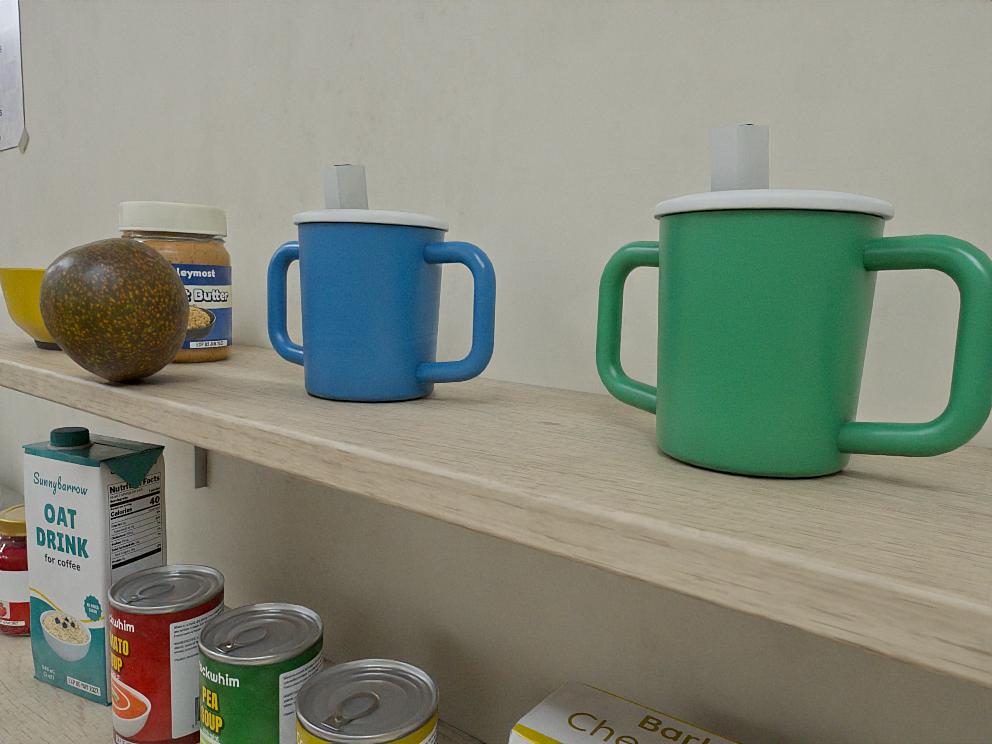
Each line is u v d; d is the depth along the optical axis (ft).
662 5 1.340
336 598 2.063
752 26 1.245
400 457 0.894
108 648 1.817
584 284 1.487
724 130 0.829
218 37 2.209
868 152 1.150
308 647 1.462
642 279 1.406
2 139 3.289
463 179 1.662
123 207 1.679
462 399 1.344
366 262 1.217
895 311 1.144
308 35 1.954
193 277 1.693
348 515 2.003
